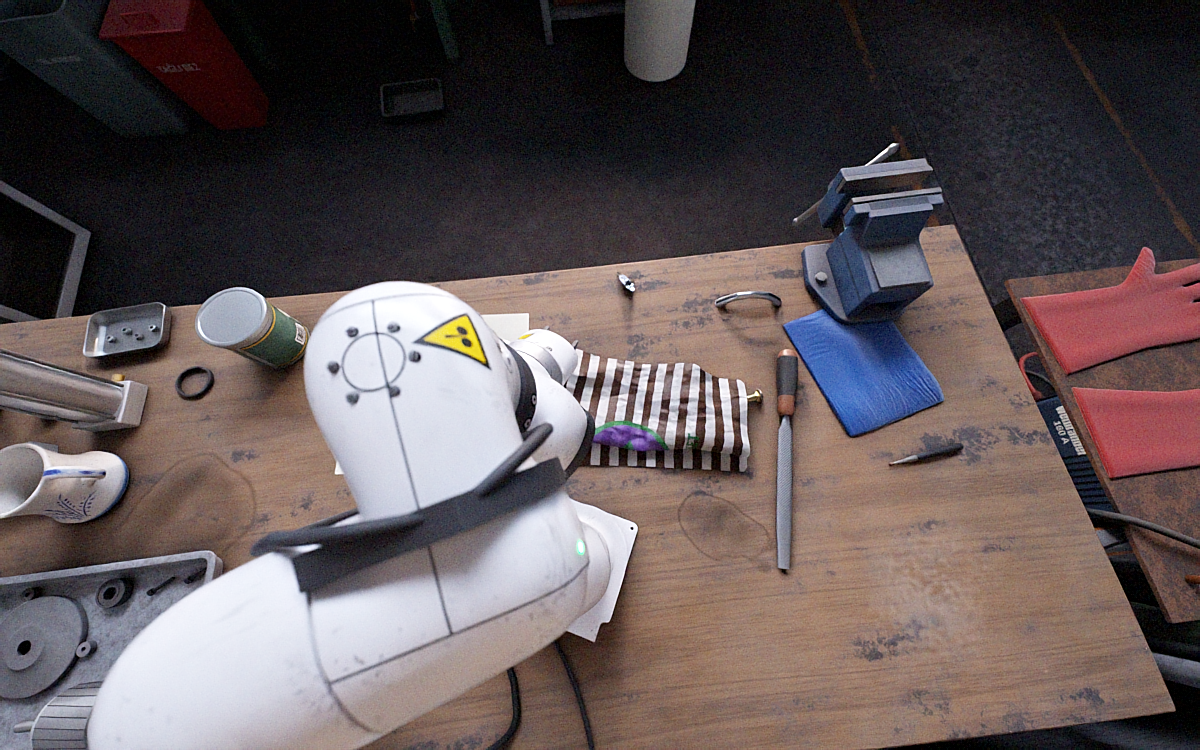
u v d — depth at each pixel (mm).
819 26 2175
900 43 2132
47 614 568
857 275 648
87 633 570
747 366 681
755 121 1995
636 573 587
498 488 147
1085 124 1963
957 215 1822
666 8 1795
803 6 2220
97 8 1634
